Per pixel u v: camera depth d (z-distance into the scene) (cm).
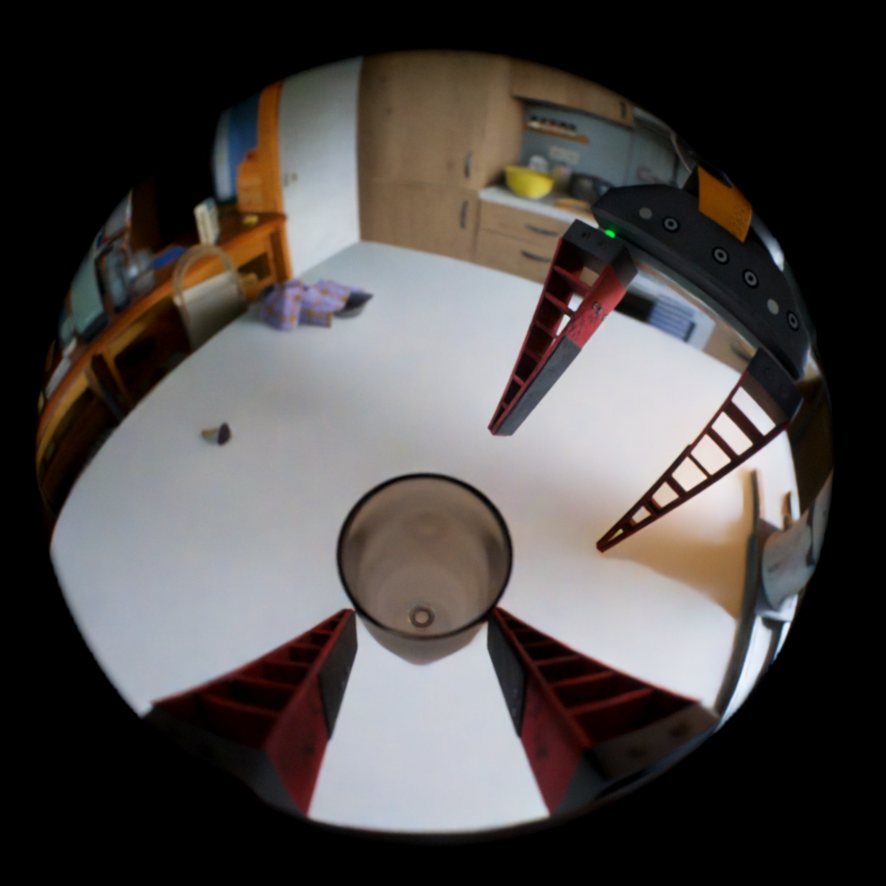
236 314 101.0
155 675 30.4
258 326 72.9
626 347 74.9
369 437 55.6
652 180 136.6
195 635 35.4
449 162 138.8
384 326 73.2
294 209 141.7
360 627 38.9
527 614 40.6
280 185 125.5
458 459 53.9
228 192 336.1
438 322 74.9
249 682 6.6
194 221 411.3
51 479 74.0
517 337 73.3
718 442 11.1
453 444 55.6
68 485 95.5
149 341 118.2
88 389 98.7
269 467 51.3
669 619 39.4
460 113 116.2
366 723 32.0
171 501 46.4
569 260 15.3
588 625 39.6
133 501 45.5
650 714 5.6
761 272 8.4
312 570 42.6
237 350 67.8
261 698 6.6
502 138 135.4
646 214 11.2
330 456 53.1
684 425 61.3
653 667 35.5
